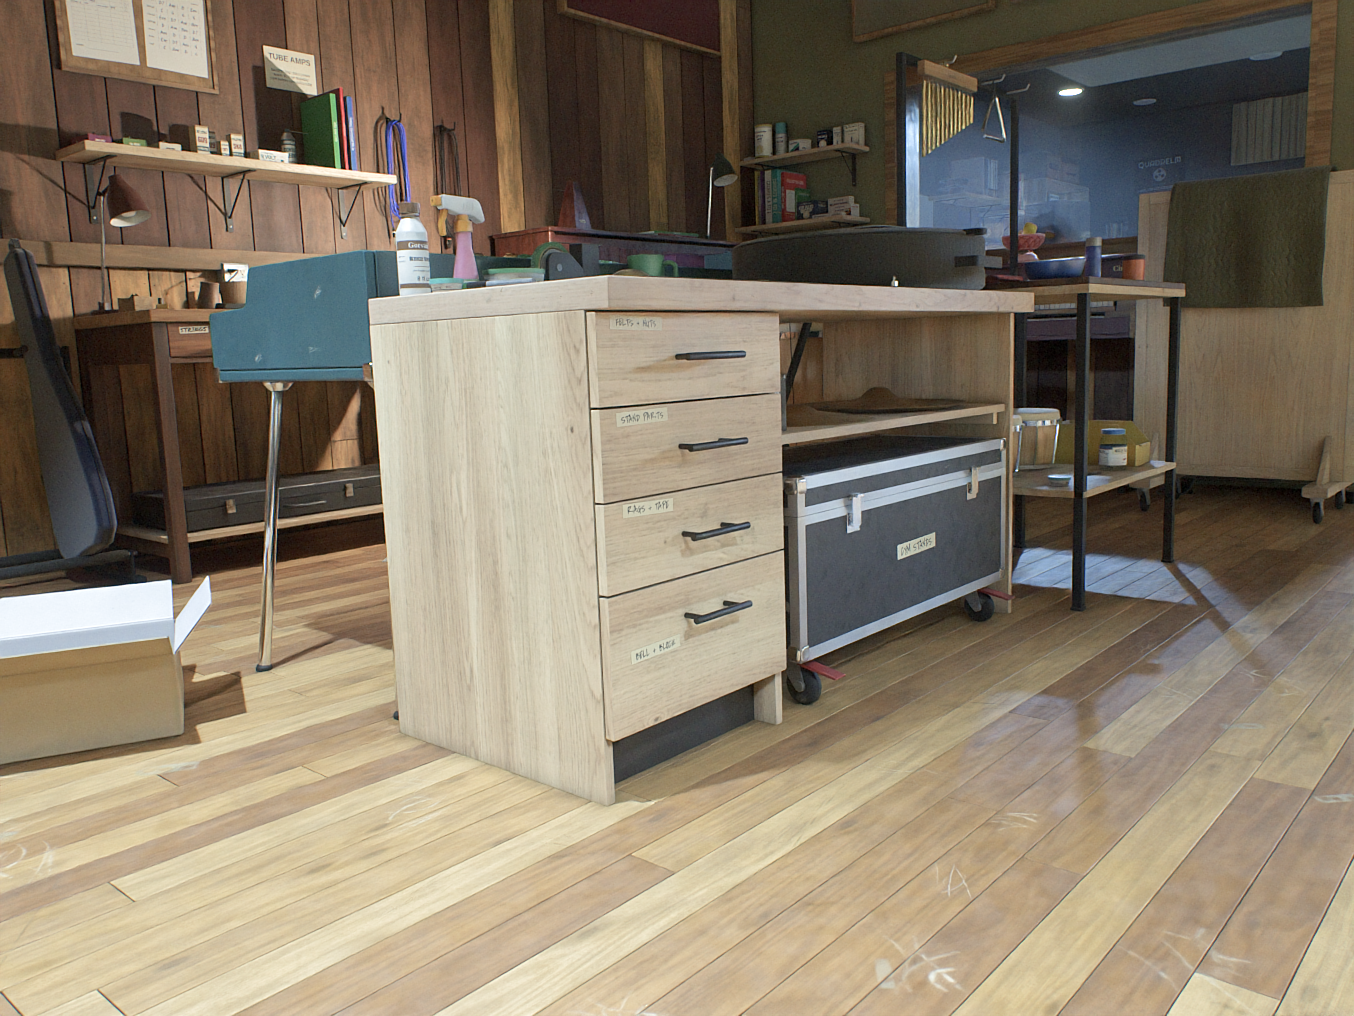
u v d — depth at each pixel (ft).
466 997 3.740
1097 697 6.612
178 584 10.995
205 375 13.101
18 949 4.151
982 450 8.060
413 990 3.793
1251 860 4.516
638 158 18.529
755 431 5.867
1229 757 5.613
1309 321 12.337
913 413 7.668
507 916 4.271
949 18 17.902
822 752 5.874
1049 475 8.993
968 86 9.667
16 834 5.184
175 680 6.441
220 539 13.382
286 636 8.758
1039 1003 3.596
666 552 5.378
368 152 14.580
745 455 5.814
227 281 12.147
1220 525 12.307
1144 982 3.693
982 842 4.760
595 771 5.292
